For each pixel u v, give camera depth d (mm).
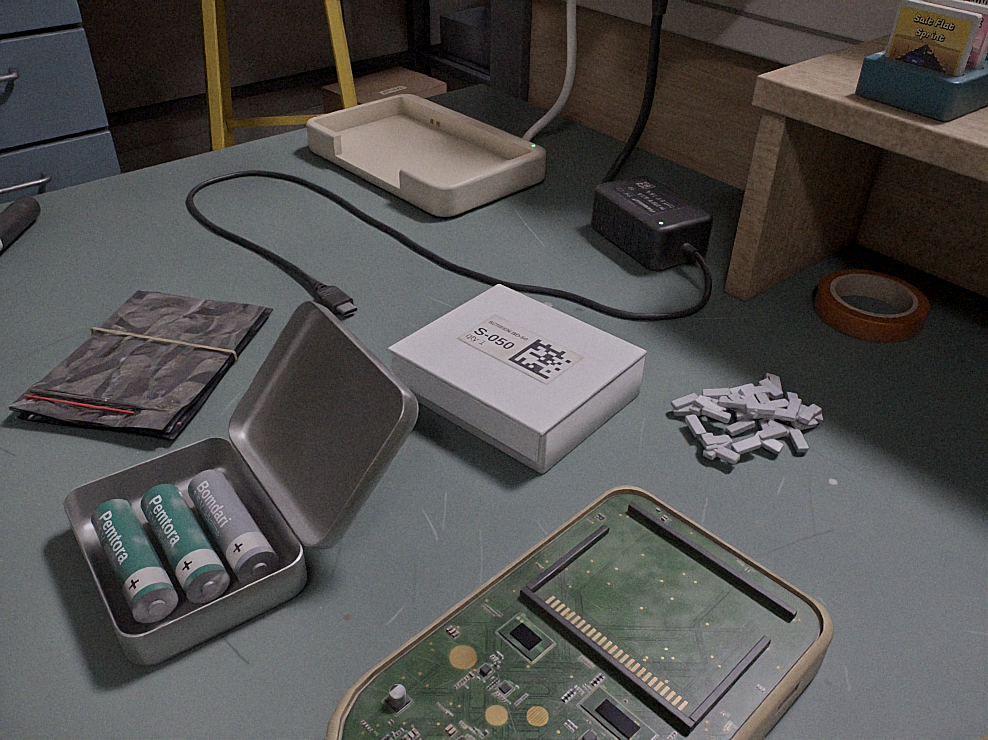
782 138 398
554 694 241
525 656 251
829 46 494
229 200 536
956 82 337
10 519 316
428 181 513
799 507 330
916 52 353
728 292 456
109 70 2241
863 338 423
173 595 277
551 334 380
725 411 369
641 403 380
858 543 316
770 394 379
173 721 253
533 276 468
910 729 256
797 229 451
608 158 604
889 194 479
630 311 441
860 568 306
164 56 2315
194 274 462
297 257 480
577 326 385
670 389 389
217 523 297
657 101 619
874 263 488
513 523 320
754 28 526
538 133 639
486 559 306
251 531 293
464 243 497
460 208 521
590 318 435
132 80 2290
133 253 479
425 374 359
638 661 250
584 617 263
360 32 2667
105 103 2272
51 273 460
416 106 626
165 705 257
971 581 302
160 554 303
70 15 1510
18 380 384
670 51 594
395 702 235
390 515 322
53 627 279
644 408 377
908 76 350
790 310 445
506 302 400
